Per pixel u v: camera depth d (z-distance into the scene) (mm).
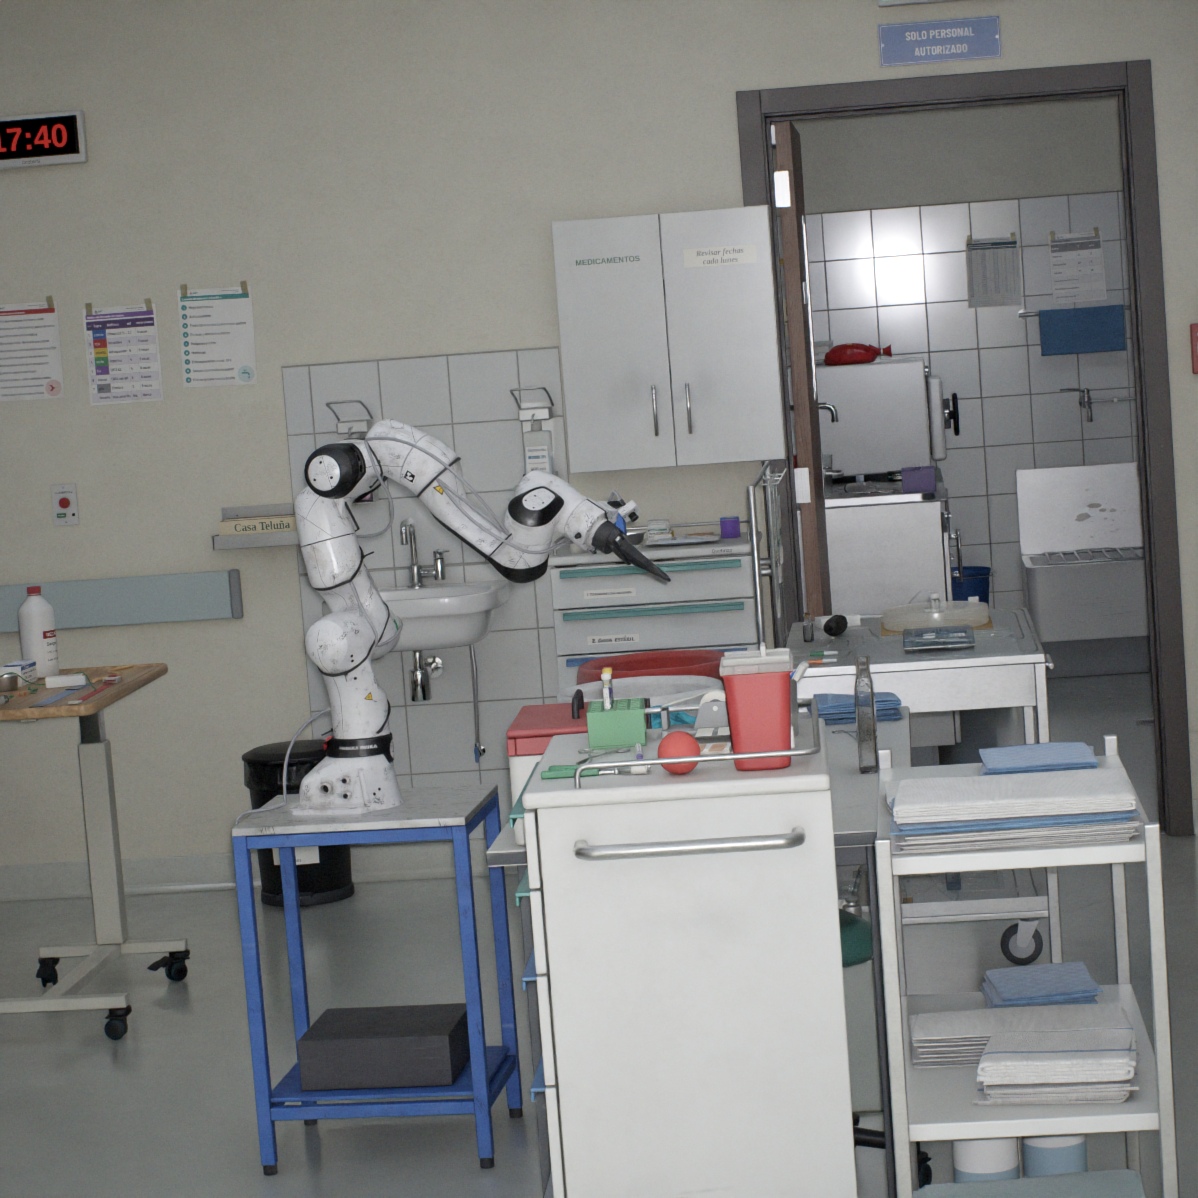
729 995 4377
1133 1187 4388
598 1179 4417
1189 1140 5659
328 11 8607
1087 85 8418
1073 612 11978
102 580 8822
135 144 8700
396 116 8621
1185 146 8422
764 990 4373
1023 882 6654
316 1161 5960
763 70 8510
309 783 5925
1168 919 7551
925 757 9942
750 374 8405
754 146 8523
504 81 8581
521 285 8639
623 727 4720
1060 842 4116
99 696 7113
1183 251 8453
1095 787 4167
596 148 8577
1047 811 4105
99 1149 6159
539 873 4381
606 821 4361
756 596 6338
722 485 8646
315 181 8663
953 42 8447
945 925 7679
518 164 8603
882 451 10979
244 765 8600
